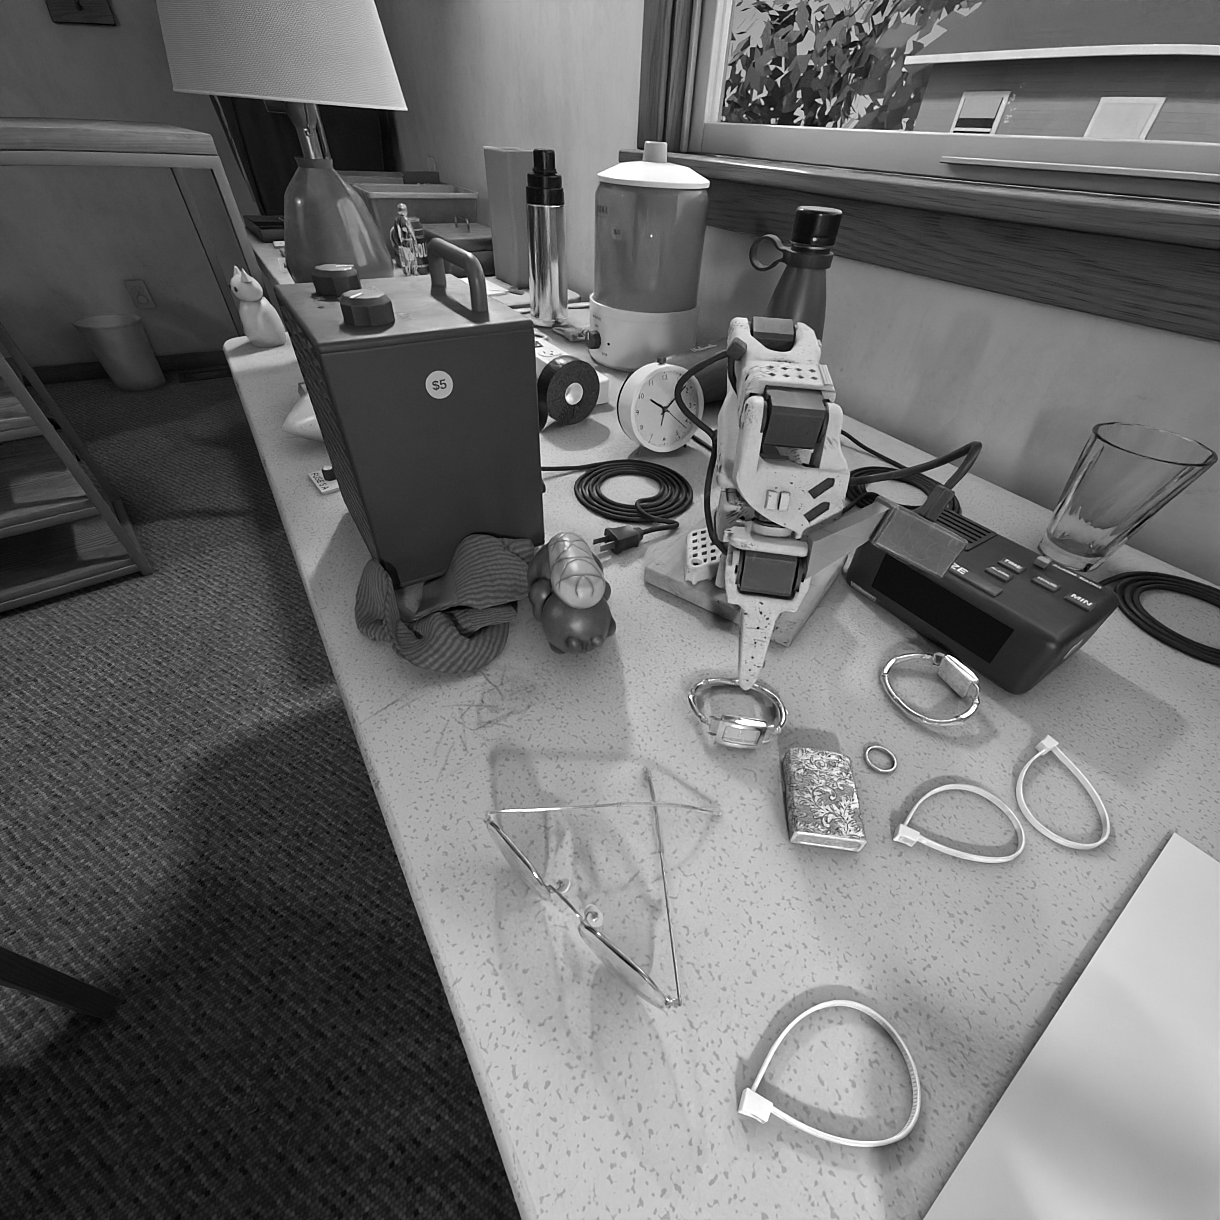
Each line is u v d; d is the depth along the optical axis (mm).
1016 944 288
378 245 822
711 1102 235
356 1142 746
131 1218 688
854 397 829
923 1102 239
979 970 278
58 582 1472
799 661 435
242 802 1095
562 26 1089
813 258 548
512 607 447
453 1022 847
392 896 979
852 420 810
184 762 1154
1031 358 626
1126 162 547
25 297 2393
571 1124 228
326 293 410
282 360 883
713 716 363
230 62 610
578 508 587
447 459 416
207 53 609
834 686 417
